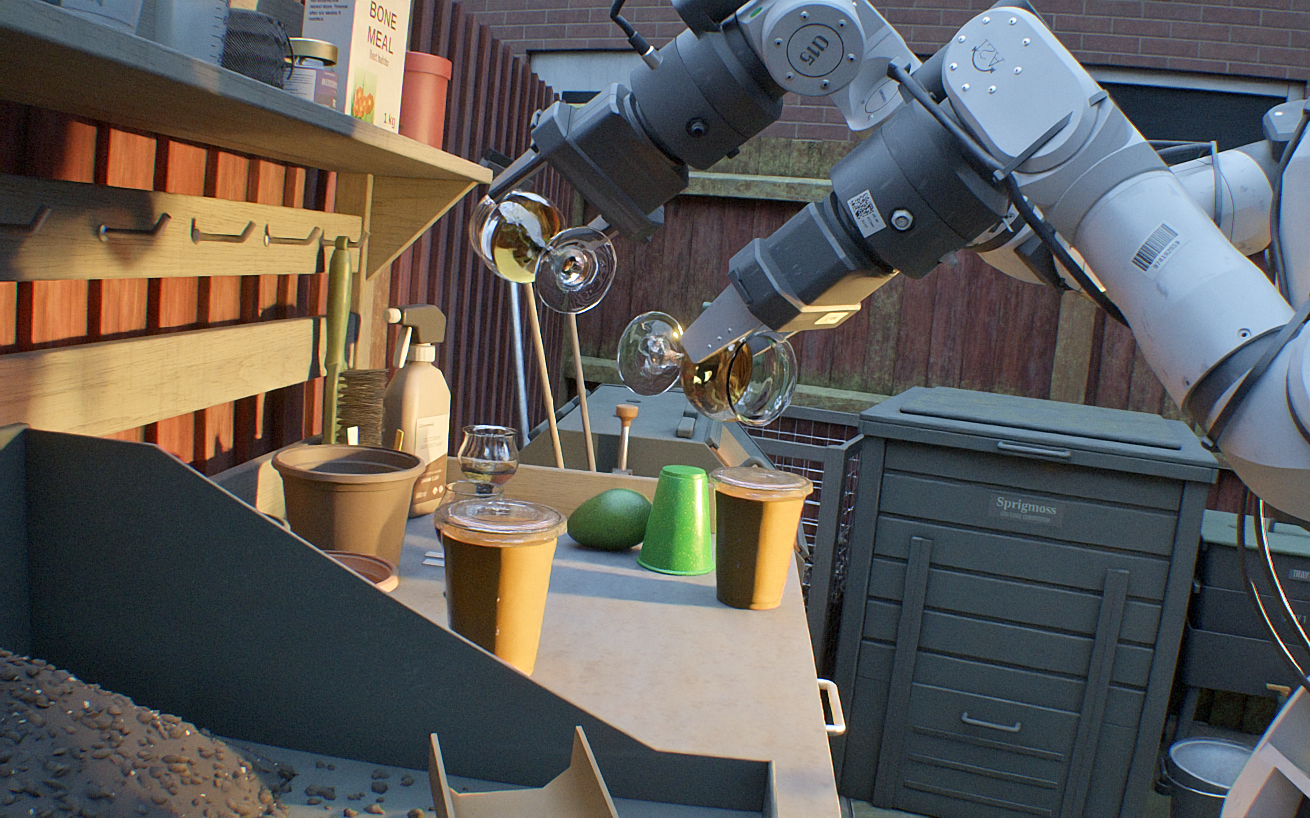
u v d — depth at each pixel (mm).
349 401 1122
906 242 587
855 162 597
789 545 986
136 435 927
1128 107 3998
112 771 459
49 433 592
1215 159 777
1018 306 2977
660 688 780
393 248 1252
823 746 701
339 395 1129
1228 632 2344
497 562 734
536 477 1263
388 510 906
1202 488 1995
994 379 3017
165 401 817
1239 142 3845
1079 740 2121
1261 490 449
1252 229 771
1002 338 2999
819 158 3167
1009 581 2182
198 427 1046
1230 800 731
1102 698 2097
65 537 599
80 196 669
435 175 1171
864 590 2283
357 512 885
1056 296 2934
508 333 2543
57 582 604
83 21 435
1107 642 2086
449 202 1241
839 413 3029
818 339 3212
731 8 660
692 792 594
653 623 925
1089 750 2114
